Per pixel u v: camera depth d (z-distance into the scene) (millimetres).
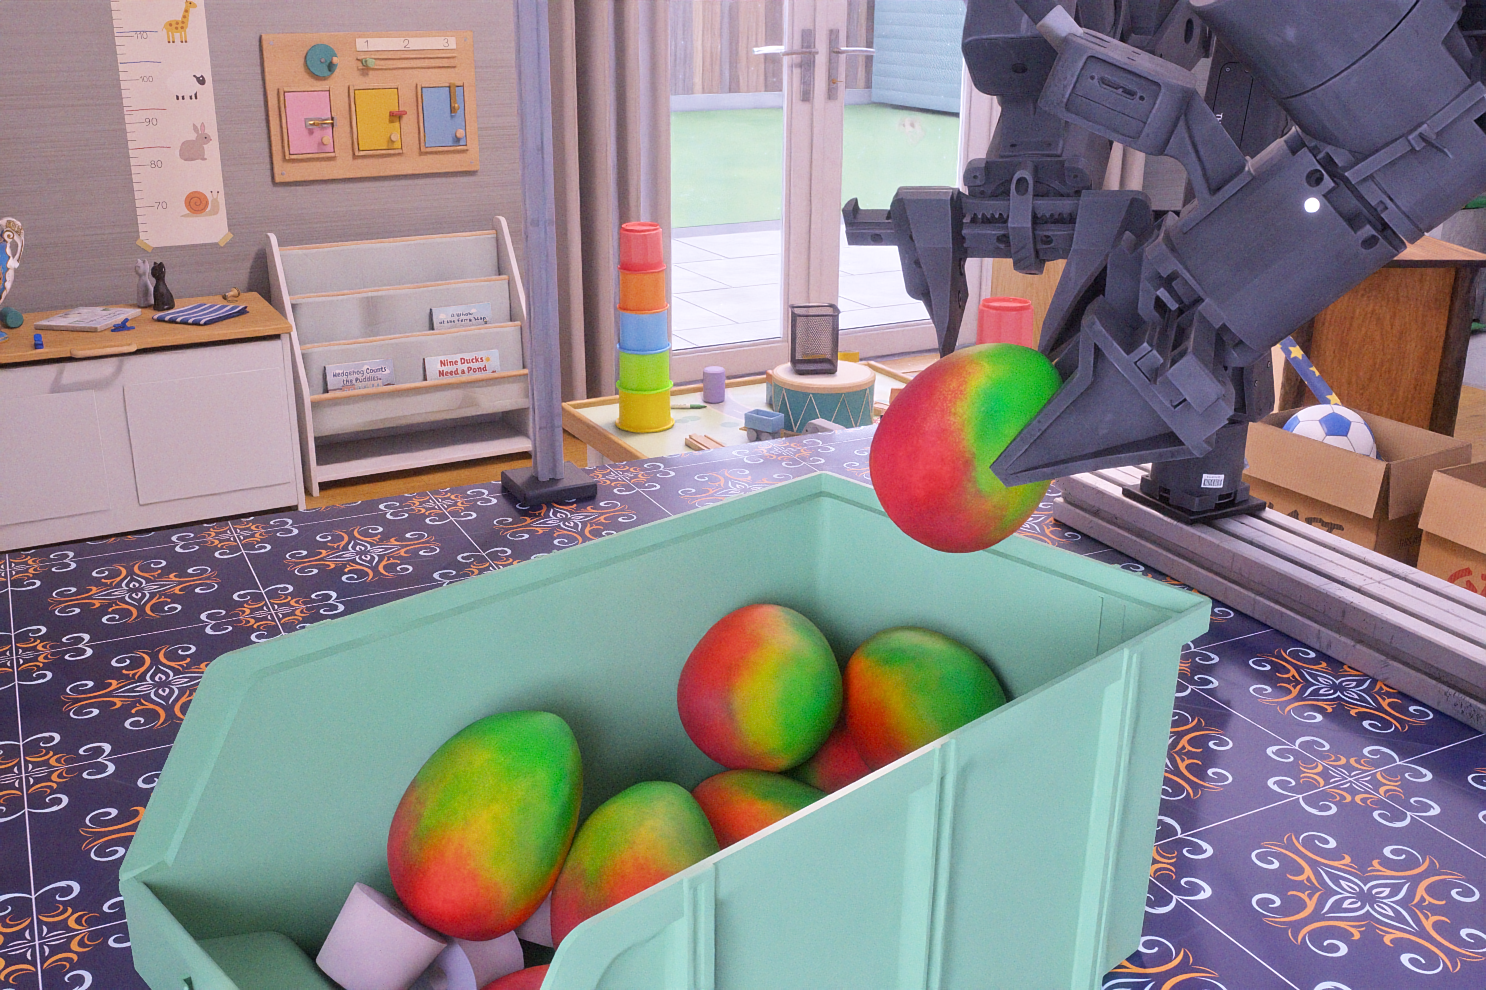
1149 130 486
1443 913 629
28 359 3049
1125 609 576
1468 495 2928
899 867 461
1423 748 766
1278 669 855
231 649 873
